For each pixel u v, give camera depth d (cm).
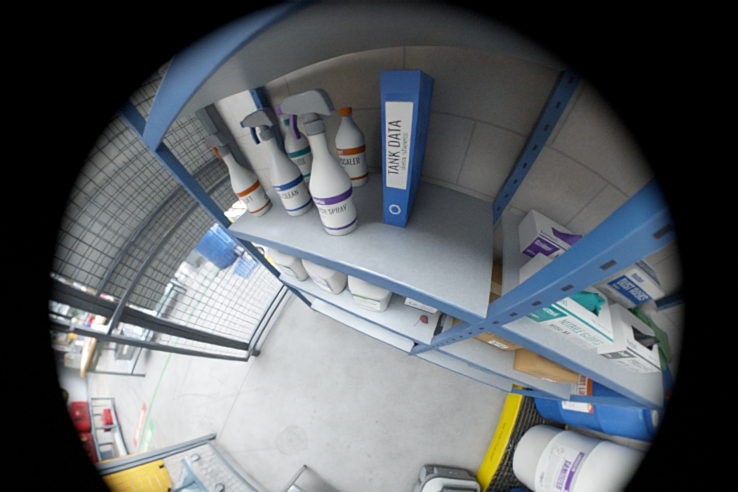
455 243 33.2
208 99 14.7
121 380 119.2
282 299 137.7
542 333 23.4
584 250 8.2
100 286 22.1
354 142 31.5
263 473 85.0
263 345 130.2
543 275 13.8
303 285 79.2
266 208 43.9
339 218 31.4
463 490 56.1
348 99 27.8
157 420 98.1
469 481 62.5
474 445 85.1
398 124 15.8
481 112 20.1
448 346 62.1
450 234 34.3
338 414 105.2
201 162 42.9
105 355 144.3
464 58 11.5
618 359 15.3
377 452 91.8
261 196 40.1
